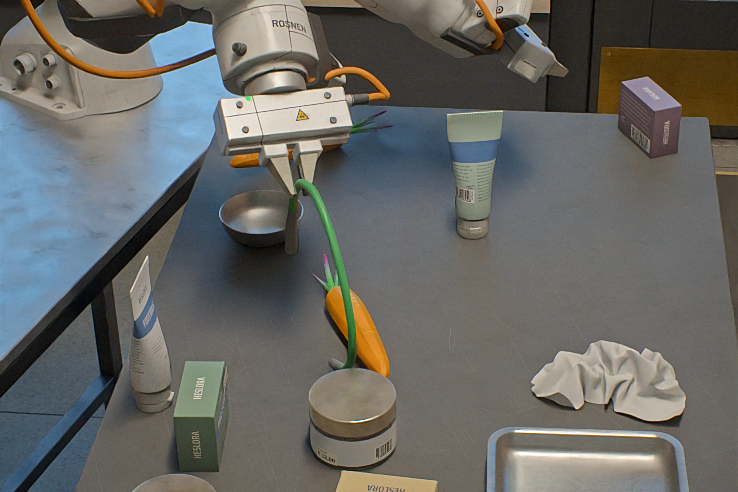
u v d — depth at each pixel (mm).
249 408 1414
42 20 1950
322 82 1454
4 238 1734
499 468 1329
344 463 1337
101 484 1334
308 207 1691
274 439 1378
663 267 1585
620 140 1797
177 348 1489
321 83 1454
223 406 1364
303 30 1438
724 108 3364
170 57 2089
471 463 1347
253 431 1387
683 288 1554
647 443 1340
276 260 1608
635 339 1487
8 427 2662
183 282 1579
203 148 1889
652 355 1442
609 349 1426
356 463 1336
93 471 1348
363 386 1352
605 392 1410
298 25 1435
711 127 3392
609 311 1525
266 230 1647
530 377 1443
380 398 1338
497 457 1333
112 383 2552
